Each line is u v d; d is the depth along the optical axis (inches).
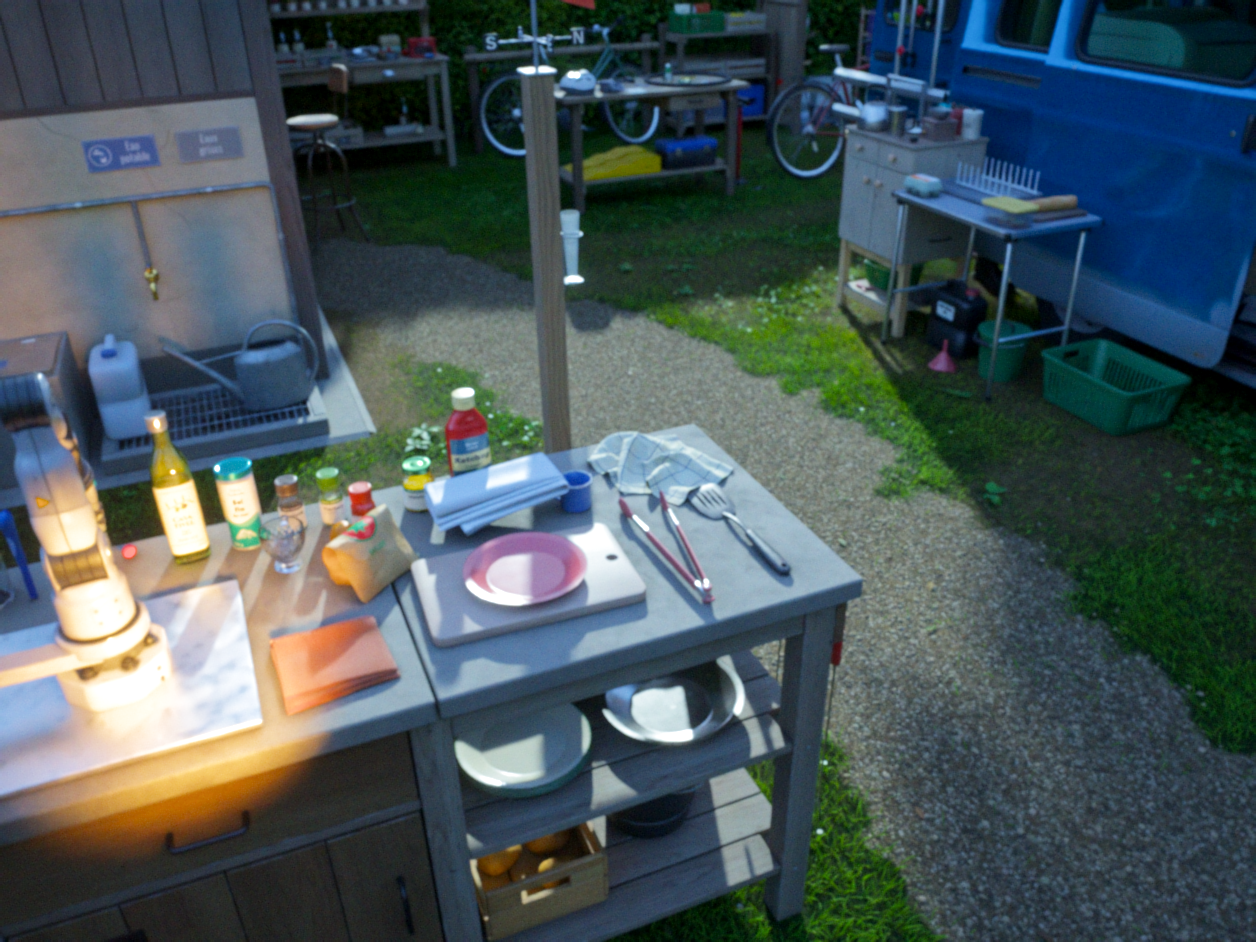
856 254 233.62
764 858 77.51
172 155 149.61
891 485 140.32
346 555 61.50
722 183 296.24
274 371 155.56
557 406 100.95
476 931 66.08
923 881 83.13
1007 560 123.77
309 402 160.70
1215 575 120.08
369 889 60.54
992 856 85.15
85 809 48.67
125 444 148.71
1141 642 109.47
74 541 49.57
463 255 238.27
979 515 133.02
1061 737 97.22
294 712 53.56
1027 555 124.63
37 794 48.70
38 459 47.18
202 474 146.68
